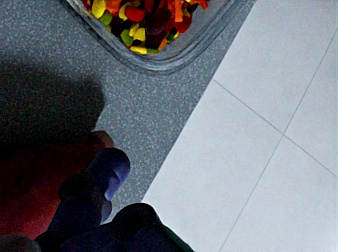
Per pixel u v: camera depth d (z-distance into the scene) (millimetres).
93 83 316
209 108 1408
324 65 1580
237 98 1445
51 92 305
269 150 1519
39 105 302
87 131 318
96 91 317
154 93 335
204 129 1409
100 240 113
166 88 339
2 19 287
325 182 1642
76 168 271
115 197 332
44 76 302
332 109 1617
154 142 339
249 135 1479
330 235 1686
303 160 1586
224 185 1461
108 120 323
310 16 1532
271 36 1474
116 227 114
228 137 1447
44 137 306
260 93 1479
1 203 242
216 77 1406
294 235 1609
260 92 1479
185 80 344
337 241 1706
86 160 280
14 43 291
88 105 316
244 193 1497
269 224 1555
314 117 1585
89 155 283
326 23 1565
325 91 1594
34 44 297
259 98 1480
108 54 318
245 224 1513
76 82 311
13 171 254
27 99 299
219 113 1424
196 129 1397
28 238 51
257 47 1456
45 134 306
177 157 1381
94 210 139
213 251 1473
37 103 302
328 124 1616
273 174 1537
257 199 1521
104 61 317
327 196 1654
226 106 1432
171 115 343
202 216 1440
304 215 1617
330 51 1585
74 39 307
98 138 289
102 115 321
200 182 1424
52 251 115
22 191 248
